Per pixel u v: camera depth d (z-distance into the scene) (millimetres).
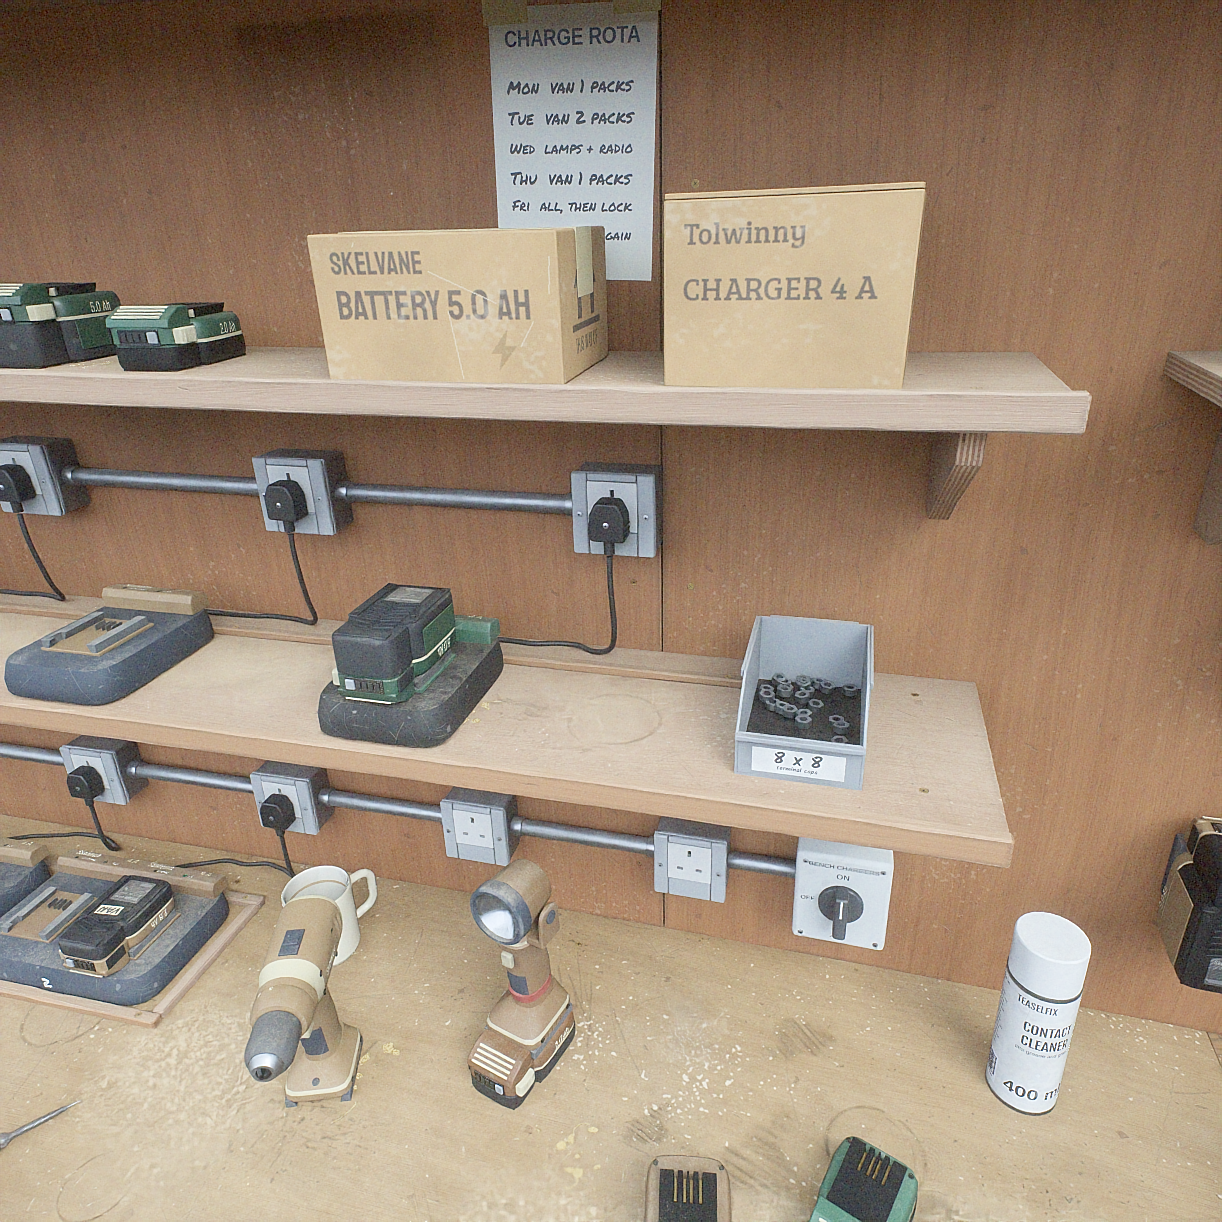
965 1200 819
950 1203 817
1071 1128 879
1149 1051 955
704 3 712
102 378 733
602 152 775
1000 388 610
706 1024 995
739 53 719
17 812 1383
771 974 1056
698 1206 752
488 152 801
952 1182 833
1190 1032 975
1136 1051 955
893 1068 940
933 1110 897
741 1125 887
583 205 797
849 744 710
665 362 650
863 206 569
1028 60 673
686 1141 873
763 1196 825
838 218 577
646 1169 850
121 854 1299
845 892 932
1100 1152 857
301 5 794
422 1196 835
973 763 754
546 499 895
